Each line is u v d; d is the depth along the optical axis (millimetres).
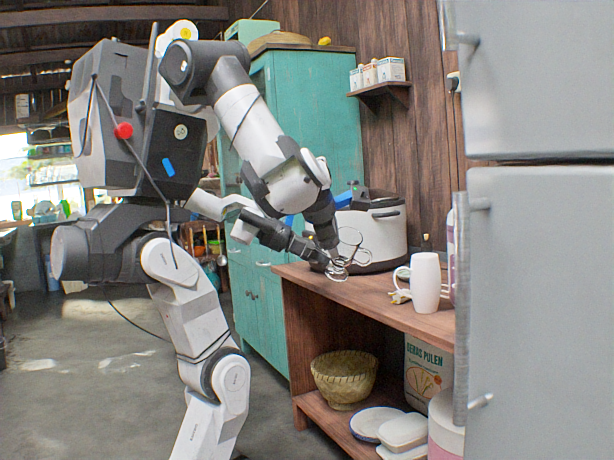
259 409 2080
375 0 1771
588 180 467
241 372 1100
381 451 1364
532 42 504
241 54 861
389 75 1627
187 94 813
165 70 818
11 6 3358
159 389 2325
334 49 1905
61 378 2460
